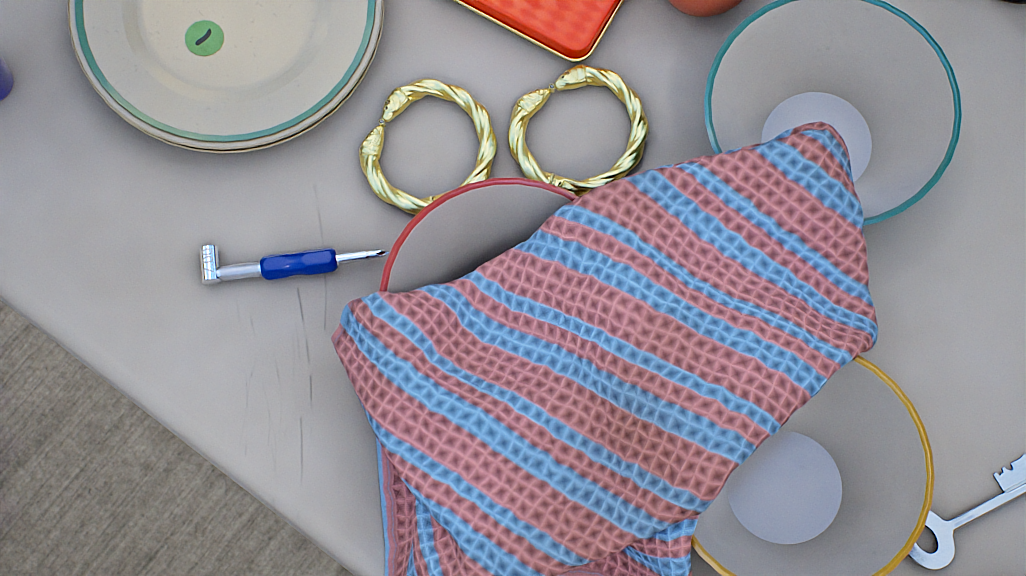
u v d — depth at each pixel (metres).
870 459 1.050
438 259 1.071
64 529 1.811
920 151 1.081
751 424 0.987
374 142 1.116
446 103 1.134
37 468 1.826
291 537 1.809
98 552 1.806
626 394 1.005
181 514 1.815
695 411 0.987
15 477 1.824
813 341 1.017
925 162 1.072
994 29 1.147
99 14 1.129
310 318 1.099
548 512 1.008
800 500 1.065
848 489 1.063
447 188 1.120
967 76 1.139
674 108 1.133
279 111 1.114
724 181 1.035
